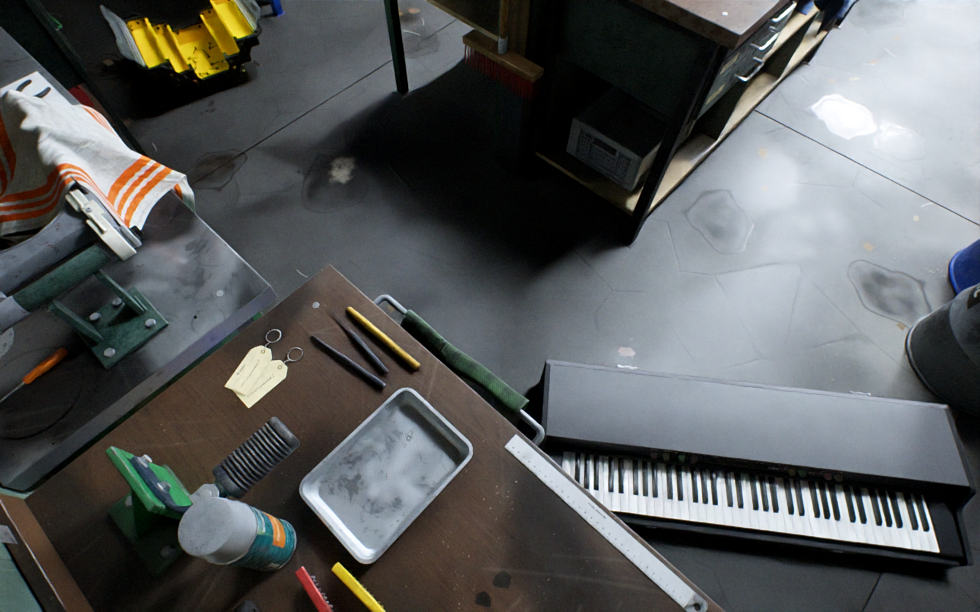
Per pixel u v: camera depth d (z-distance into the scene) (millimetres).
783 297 1886
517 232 2022
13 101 901
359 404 783
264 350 823
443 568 676
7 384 806
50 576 631
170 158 2202
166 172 992
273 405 782
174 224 960
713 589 1429
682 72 1421
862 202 2106
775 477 1488
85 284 895
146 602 655
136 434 759
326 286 885
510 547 689
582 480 1481
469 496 720
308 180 2146
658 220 2055
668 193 1961
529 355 1768
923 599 1421
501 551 687
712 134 2040
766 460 1426
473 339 1796
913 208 2093
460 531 698
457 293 1886
